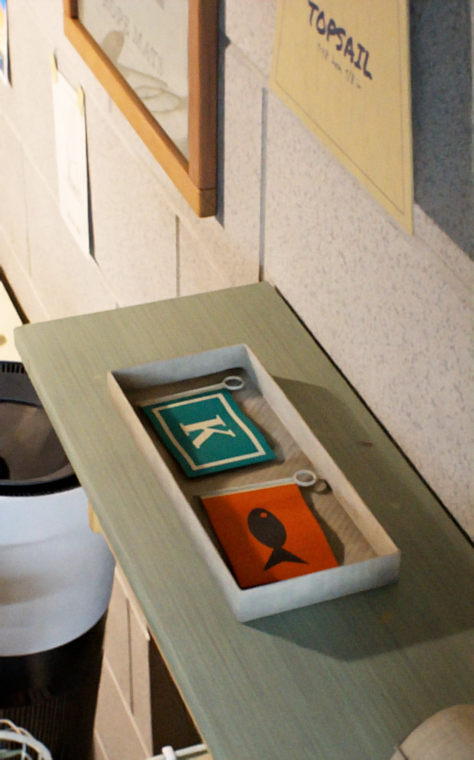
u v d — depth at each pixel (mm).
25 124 1989
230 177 1288
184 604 932
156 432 1066
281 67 1063
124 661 2033
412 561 964
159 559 964
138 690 1988
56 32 1747
